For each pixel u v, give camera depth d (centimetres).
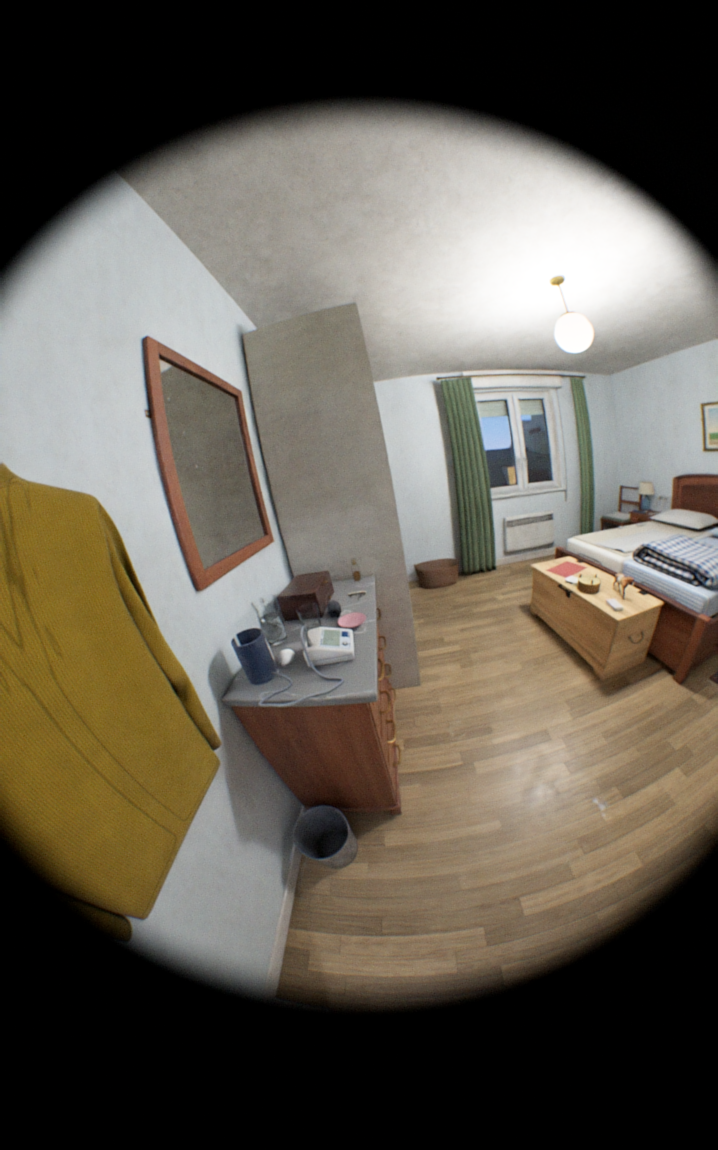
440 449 282.9
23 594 17.4
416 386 262.4
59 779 14.6
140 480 48.0
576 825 54.0
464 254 79.5
